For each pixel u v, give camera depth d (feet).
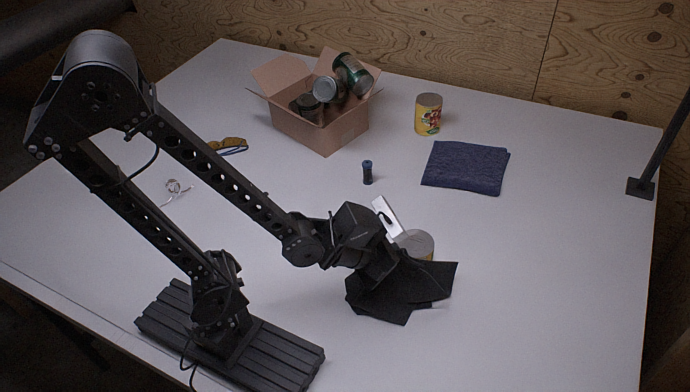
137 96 1.540
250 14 5.742
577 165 3.935
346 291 3.128
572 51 4.231
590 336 2.852
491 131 4.338
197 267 2.312
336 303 3.138
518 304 3.041
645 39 3.889
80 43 1.528
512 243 3.397
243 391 2.754
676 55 3.860
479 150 4.076
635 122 4.393
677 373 3.425
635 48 3.970
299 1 5.270
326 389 2.729
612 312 2.956
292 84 4.533
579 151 4.059
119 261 3.525
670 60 3.906
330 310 3.103
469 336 2.905
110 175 1.798
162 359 2.944
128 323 3.135
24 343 6.252
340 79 4.248
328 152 4.202
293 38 5.675
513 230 3.483
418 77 5.201
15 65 5.561
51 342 6.236
